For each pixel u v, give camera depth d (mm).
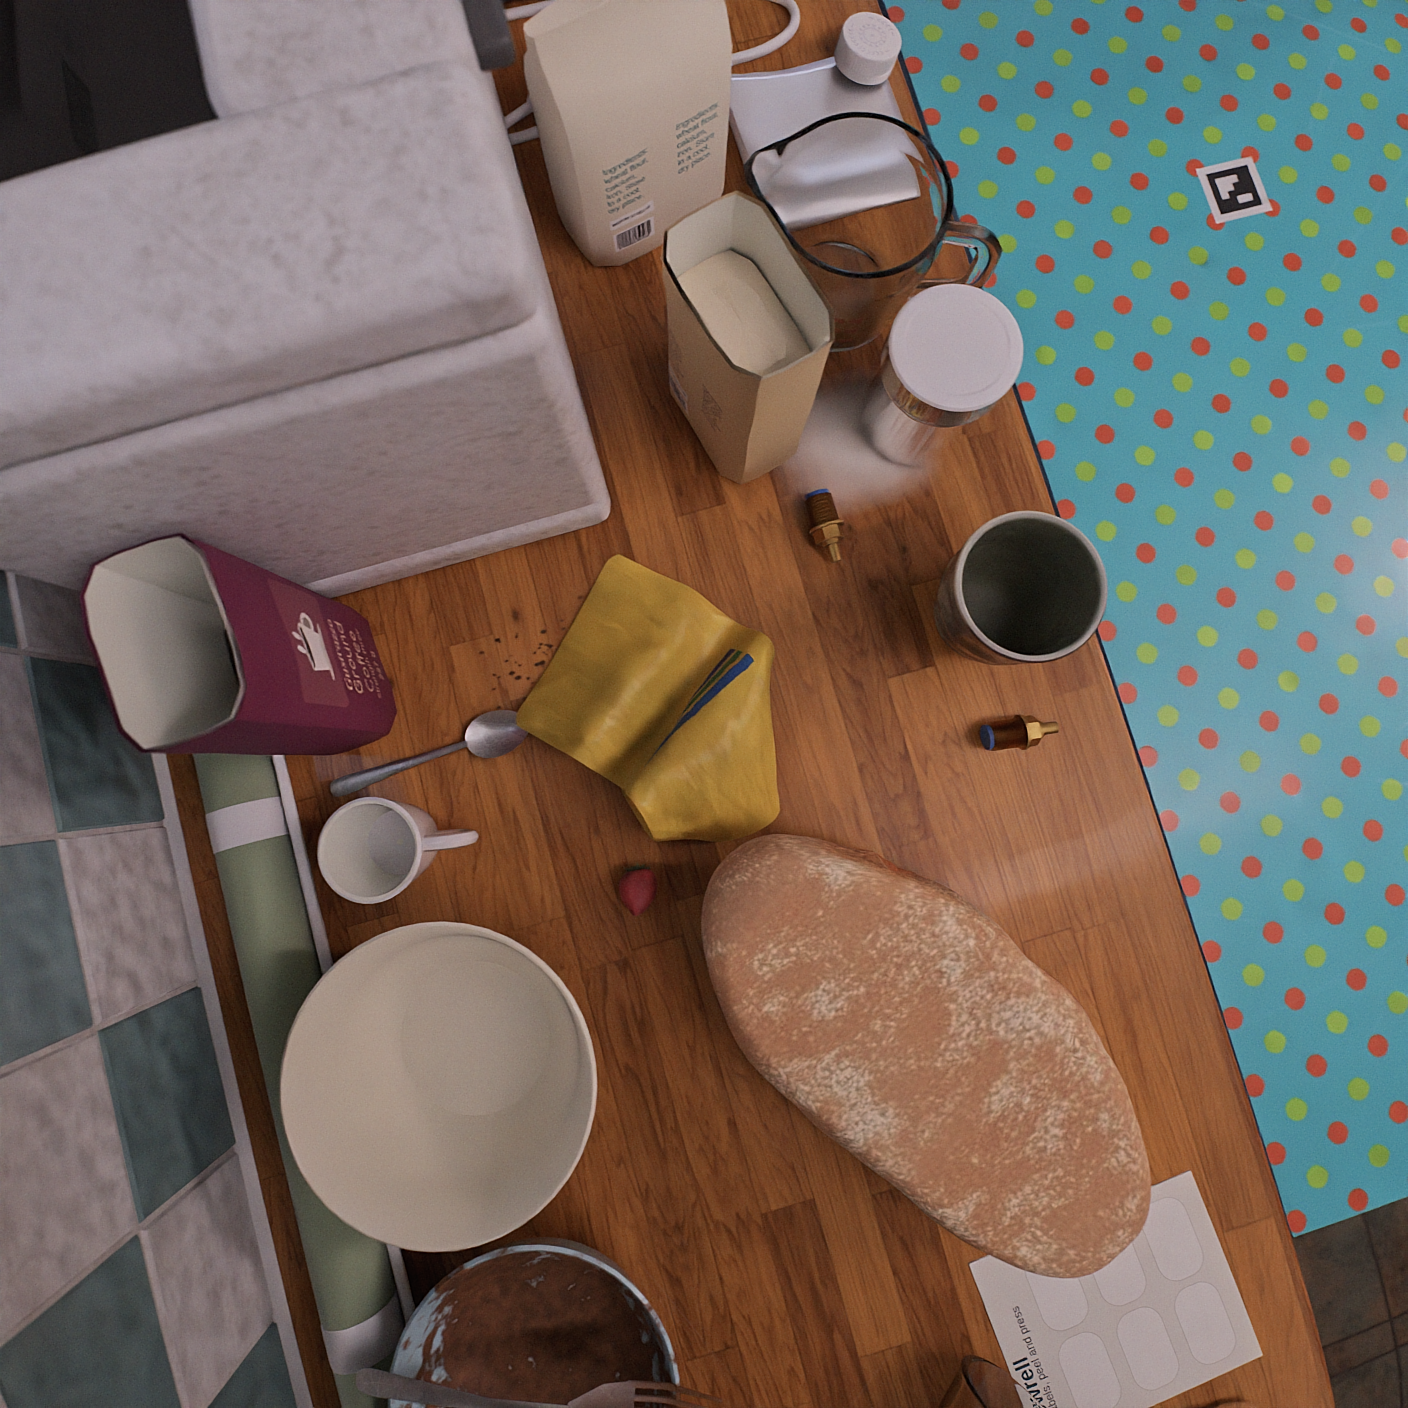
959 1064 408
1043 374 658
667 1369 430
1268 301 665
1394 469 651
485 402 324
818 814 515
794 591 530
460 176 252
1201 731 628
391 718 511
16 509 301
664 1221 489
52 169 254
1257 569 642
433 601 528
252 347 252
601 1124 495
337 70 259
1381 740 628
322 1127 426
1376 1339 1326
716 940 426
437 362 292
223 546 388
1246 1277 487
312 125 254
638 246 540
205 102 377
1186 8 694
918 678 524
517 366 305
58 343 247
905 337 446
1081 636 437
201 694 408
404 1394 418
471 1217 418
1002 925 508
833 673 524
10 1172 340
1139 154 679
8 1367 307
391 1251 465
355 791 515
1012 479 538
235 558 384
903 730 521
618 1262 487
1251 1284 487
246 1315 455
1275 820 621
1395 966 610
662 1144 494
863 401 532
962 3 693
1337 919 614
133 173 252
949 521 535
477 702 521
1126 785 518
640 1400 421
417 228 251
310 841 512
